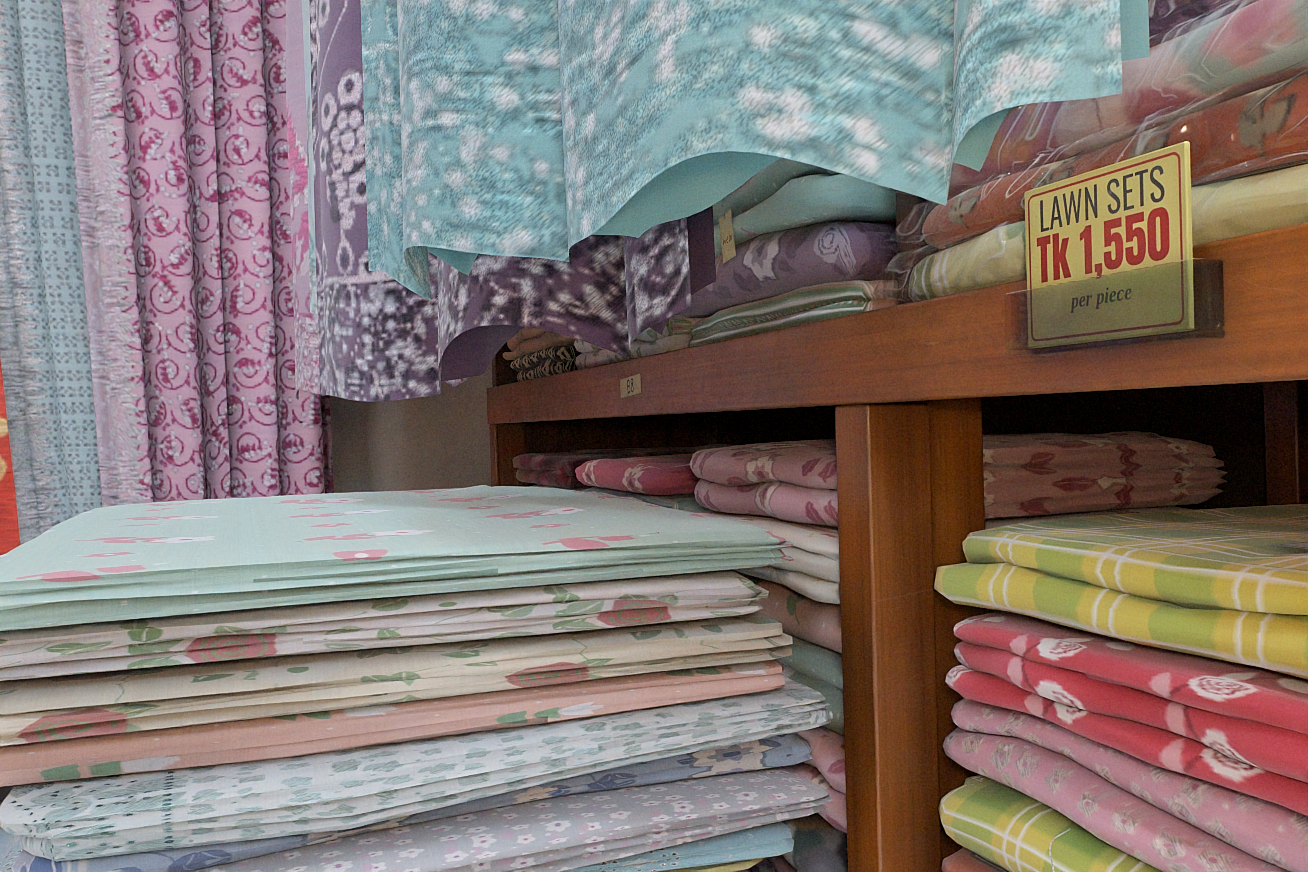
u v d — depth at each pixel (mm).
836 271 553
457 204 382
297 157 1101
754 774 489
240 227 1289
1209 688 334
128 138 1266
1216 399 686
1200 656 366
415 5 395
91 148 1254
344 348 651
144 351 1267
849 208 543
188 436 1253
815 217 559
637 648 446
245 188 1288
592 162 337
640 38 311
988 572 441
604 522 493
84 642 379
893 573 500
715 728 450
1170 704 356
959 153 305
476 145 379
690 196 375
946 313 434
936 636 514
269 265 1288
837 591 538
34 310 1240
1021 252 403
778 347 570
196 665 416
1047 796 420
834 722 569
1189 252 315
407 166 404
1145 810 382
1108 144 392
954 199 447
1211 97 342
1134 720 372
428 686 415
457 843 412
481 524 518
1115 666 371
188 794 379
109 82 1242
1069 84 252
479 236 379
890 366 472
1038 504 592
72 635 378
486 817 435
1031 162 403
